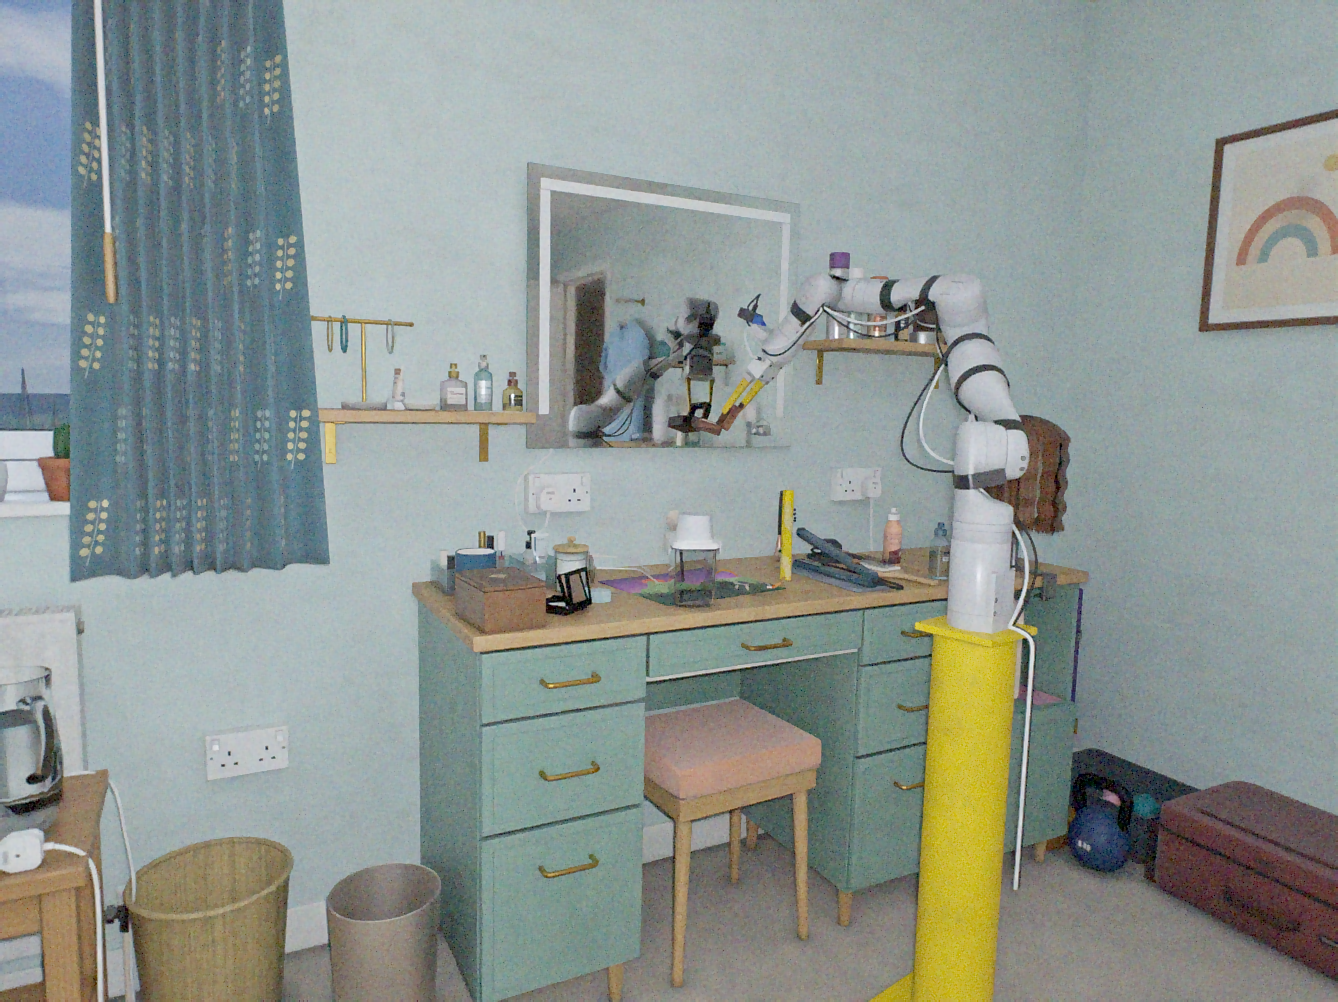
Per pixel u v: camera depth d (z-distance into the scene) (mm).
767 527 2280
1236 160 2285
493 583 1480
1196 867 2050
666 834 2226
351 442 1776
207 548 1521
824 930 1943
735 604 1715
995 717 1396
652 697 2143
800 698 2039
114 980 1673
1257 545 2284
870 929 1950
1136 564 2582
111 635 1616
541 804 1529
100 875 1490
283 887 1595
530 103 1872
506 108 1849
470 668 1503
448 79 1788
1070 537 2776
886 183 2340
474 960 1542
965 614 1407
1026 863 2249
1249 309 2268
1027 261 2617
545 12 1866
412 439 1832
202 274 1496
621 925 1633
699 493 2173
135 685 1643
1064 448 2058
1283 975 1824
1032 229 2613
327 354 1737
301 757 1797
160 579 1644
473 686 1489
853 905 2042
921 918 1489
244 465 1497
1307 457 2174
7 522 1525
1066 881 2168
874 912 2016
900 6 2298
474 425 1890
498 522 1939
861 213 2312
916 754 1947
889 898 2075
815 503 2344
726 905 2030
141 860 1680
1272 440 2244
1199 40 2373
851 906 1962
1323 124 2107
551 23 1874
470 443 1891
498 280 1881
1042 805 2167
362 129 1723
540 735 1514
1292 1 2171
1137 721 2595
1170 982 1793
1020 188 2572
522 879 1528
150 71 1456
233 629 1712
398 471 1826
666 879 2134
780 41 2141
